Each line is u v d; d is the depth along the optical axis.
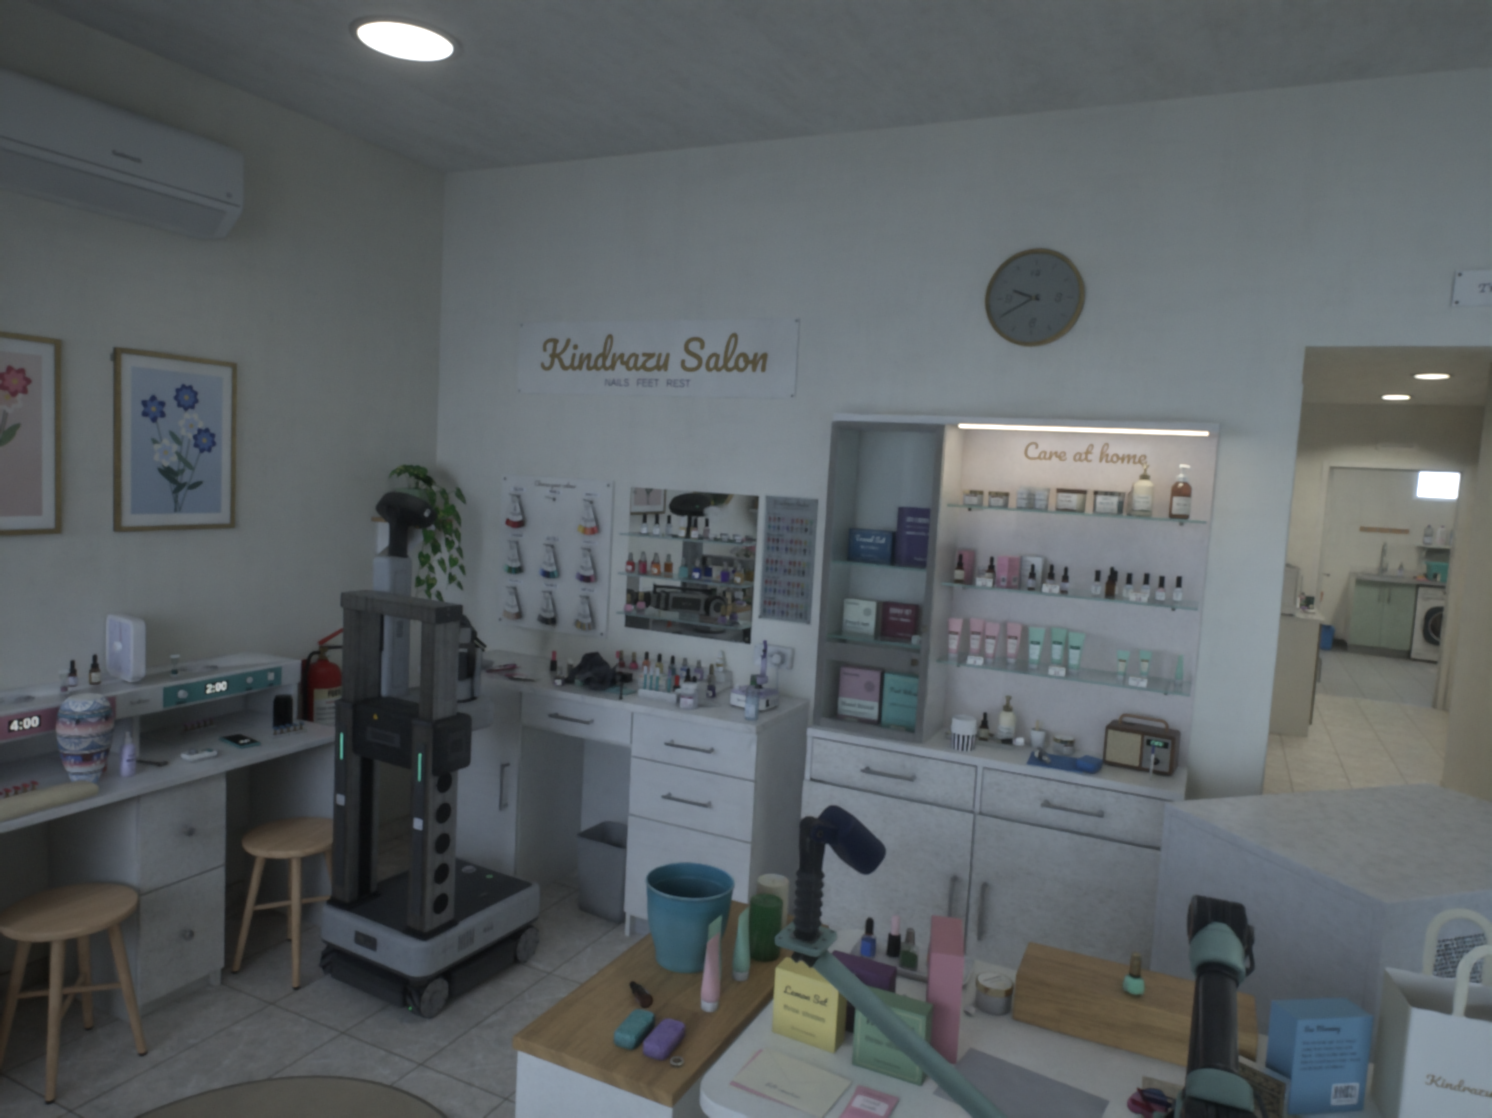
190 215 3.217
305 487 3.897
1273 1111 1.597
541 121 3.670
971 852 3.211
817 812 3.431
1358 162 2.930
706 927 1.944
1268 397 3.063
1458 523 8.460
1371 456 8.719
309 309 3.843
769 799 3.521
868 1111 1.545
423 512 3.240
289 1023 3.005
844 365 3.655
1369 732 7.601
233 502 3.600
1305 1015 1.607
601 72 3.176
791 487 3.772
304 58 3.196
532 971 3.387
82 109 2.854
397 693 3.300
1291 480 3.047
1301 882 2.218
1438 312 2.864
